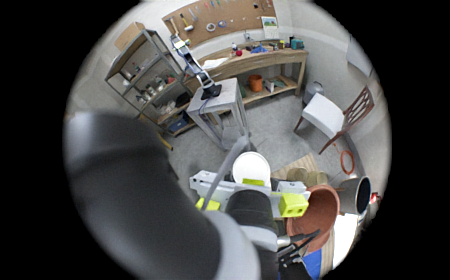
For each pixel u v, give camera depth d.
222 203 0.111
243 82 1.563
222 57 0.940
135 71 0.736
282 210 0.076
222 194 0.109
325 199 0.166
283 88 1.261
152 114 1.551
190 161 1.461
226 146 1.204
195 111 0.611
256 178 0.194
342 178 0.583
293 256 0.093
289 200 0.077
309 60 0.798
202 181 0.126
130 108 1.187
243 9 0.371
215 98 0.574
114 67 0.350
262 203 0.076
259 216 0.057
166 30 0.462
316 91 0.837
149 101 0.987
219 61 0.840
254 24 0.600
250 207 0.070
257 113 1.461
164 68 0.951
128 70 0.646
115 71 0.448
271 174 0.391
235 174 0.193
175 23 0.414
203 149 1.481
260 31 0.714
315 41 0.411
